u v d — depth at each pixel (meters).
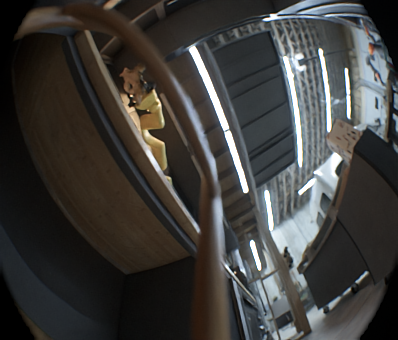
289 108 1.954
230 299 0.540
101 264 0.526
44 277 0.172
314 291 1.153
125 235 0.494
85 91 0.229
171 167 1.562
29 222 0.197
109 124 0.297
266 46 1.525
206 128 2.257
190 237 0.528
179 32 0.975
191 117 0.124
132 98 0.445
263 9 0.856
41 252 0.213
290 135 2.141
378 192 0.186
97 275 0.465
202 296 0.088
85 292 0.343
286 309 1.449
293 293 1.280
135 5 0.576
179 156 1.518
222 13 0.906
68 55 0.169
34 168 0.288
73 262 0.366
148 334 0.341
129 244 0.522
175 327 0.348
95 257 0.511
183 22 0.930
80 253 0.431
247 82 1.778
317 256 1.251
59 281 0.240
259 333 0.793
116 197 0.411
